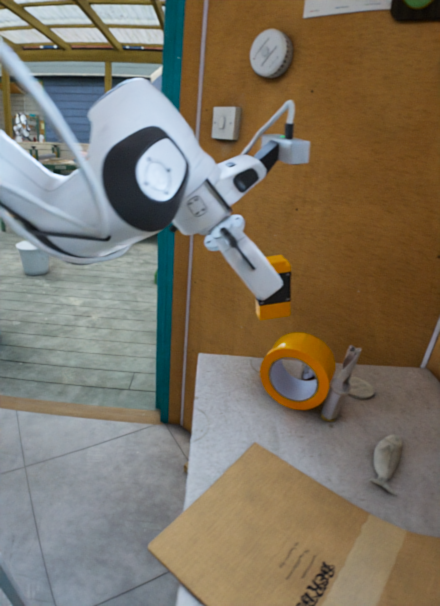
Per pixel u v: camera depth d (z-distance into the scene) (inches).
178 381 58.15
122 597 35.81
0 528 41.20
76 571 37.86
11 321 89.32
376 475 18.18
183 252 49.01
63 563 38.50
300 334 23.08
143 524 44.57
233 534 14.70
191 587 12.51
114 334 87.87
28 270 116.87
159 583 37.75
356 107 28.45
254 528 15.02
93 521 44.15
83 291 109.53
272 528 15.05
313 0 28.23
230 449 19.40
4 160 12.94
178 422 61.84
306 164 33.18
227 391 23.94
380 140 27.77
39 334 84.95
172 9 39.43
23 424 58.37
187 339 54.28
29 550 39.27
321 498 16.62
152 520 45.23
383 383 25.94
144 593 36.51
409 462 19.04
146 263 137.42
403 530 14.72
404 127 26.17
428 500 16.67
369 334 32.56
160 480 51.24
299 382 24.25
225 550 14.01
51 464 51.69
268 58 31.41
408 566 13.00
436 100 23.98
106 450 55.40
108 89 159.45
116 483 50.01
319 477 17.98
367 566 13.40
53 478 49.48
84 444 56.04
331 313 35.01
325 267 34.32
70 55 153.18
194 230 16.73
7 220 11.68
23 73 5.66
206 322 49.88
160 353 59.49
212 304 48.00
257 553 13.95
